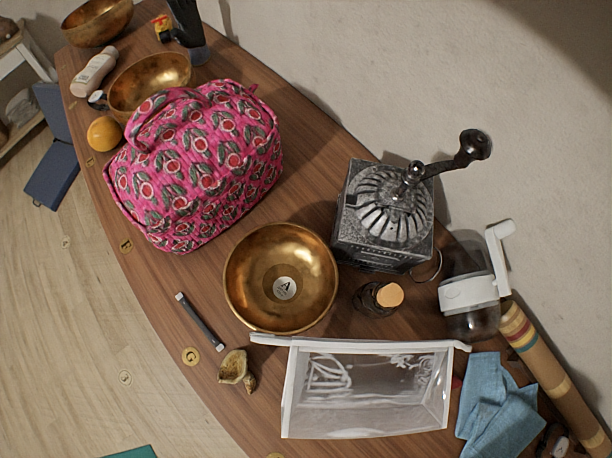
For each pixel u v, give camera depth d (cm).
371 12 29.3
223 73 58.7
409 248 32.0
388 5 26.6
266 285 39.5
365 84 40.1
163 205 31.0
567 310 28.9
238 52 61.8
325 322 39.7
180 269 42.3
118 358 106.1
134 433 93.3
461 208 39.6
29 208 134.0
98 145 46.5
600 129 15.5
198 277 41.9
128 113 42.1
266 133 35.8
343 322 39.7
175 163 31.0
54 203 130.0
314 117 53.4
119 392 100.2
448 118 31.6
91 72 54.5
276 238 40.5
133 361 106.1
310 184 47.8
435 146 36.7
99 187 47.9
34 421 88.2
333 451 32.5
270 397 35.6
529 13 15.1
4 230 128.1
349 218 33.4
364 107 44.1
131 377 103.2
